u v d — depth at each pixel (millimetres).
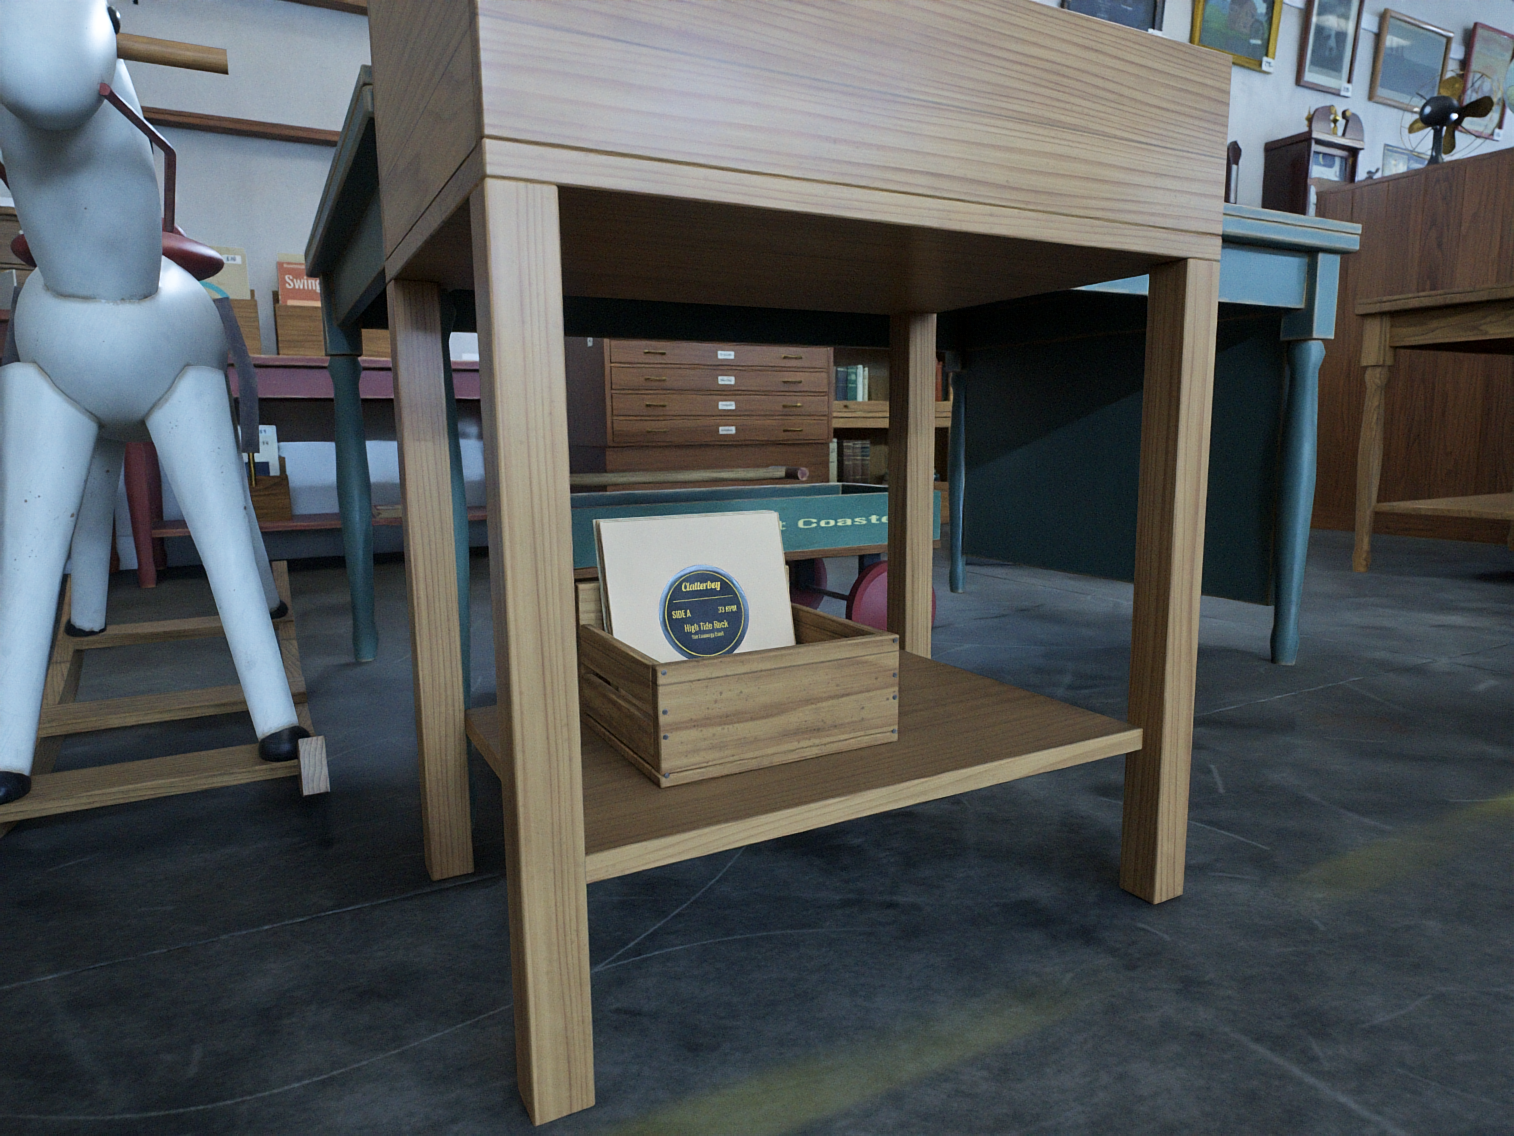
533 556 536
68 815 1073
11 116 819
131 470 2638
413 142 674
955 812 1055
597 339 3171
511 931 593
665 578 863
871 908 845
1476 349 2882
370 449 3395
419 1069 637
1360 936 790
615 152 530
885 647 789
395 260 793
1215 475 1785
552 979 575
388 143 776
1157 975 737
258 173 3126
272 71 3108
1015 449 2246
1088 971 744
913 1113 591
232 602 1030
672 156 546
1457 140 6388
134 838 1010
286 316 2943
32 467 953
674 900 863
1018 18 650
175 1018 696
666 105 540
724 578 890
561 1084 587
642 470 3262
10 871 936
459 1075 631
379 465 3416
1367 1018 681
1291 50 5476
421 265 759
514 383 519
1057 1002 704
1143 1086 613
